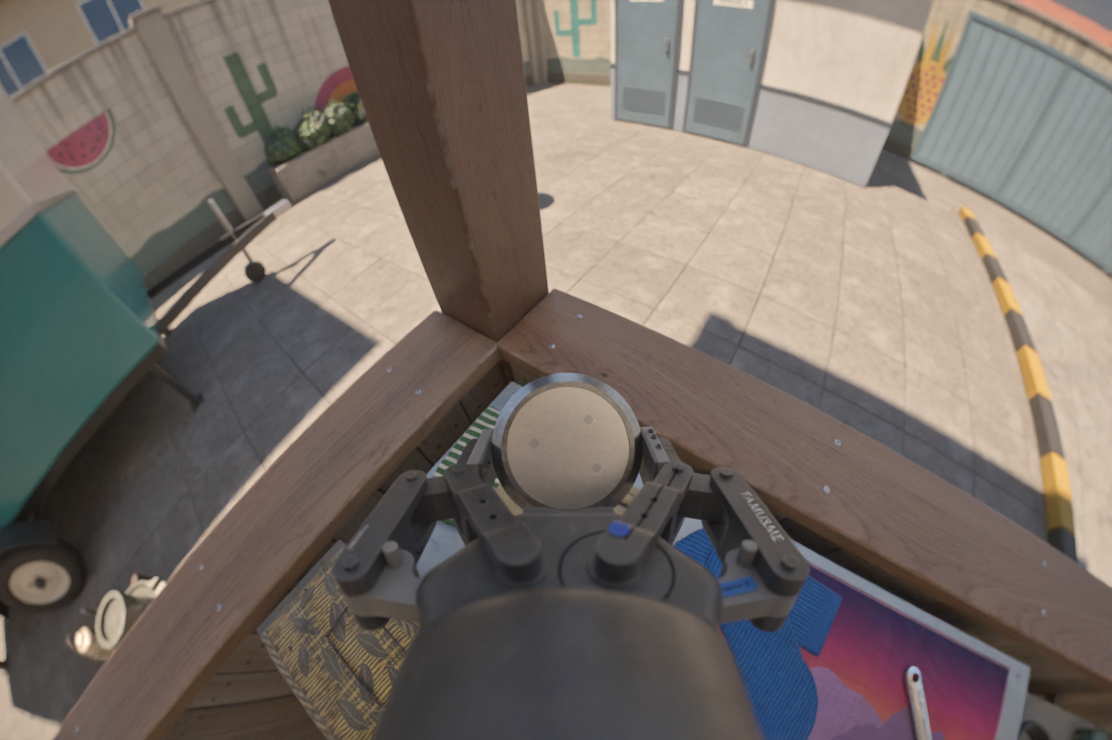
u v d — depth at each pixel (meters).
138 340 1.304
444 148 0.309
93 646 0.749
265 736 0.433
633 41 3.273
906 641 0.243
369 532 0.101
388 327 2.063
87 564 1.158
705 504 0.125
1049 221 2.366
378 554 0.092
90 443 1.740
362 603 0.085
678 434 0.422
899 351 1.610
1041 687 0.196
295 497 0.409
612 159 3.331
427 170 0.346
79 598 1.022
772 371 1.628
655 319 1.900
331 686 0.209
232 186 3.337
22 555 0.731
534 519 0.110
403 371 0.523
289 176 3.500
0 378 0.679
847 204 2.661
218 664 0.288
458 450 0.421
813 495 0.352
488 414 0.451
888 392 1.466
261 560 0.356
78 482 1.520
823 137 2.857
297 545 0.369
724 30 2.645
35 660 0.713
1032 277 2.047
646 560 0.090
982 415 1.279
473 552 0.096
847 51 2.100
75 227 1.043
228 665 0.322
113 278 1.248
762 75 2.801
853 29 1.917
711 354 1.725
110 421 1.860
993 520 0.274
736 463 0.390
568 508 0.154
